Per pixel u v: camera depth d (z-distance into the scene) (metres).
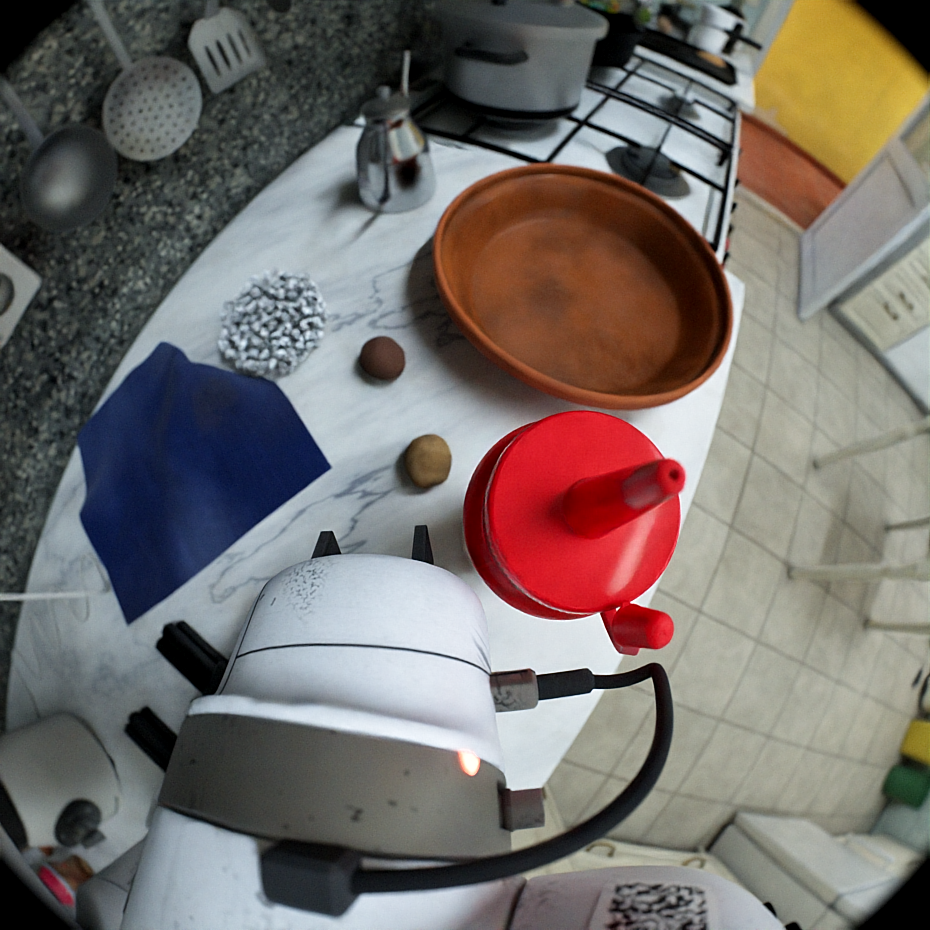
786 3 0.457
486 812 0.051
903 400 1.359
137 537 0.298
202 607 0.288
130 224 0.261
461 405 0.331
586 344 0.336
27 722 0.233
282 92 0.310
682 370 0.299
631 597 0.095
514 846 0.605
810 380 1.348
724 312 0.292
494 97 0.390
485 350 0.275
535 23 0.264
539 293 0.347
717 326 0.295
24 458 0.250
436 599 0.094
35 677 0.249
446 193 0.389
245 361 0.339
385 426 0.326
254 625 0.086
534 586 0.096
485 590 0.298
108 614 0.281
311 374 0.336
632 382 0.328
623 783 1.003
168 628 0.255
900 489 1.240
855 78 0.906
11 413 0.218
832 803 0.881
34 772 0.137
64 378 0.273
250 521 0.305
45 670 0.257
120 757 0.243
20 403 0.226
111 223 0.240
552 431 0.106
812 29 0.809
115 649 0.273
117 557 0.293
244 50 0.207
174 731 0.258
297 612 0.085
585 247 0.363
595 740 1.045
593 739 1.047
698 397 0.337
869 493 1.234
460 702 0.073
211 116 0.259
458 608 0.096
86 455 0.315
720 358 0.271
